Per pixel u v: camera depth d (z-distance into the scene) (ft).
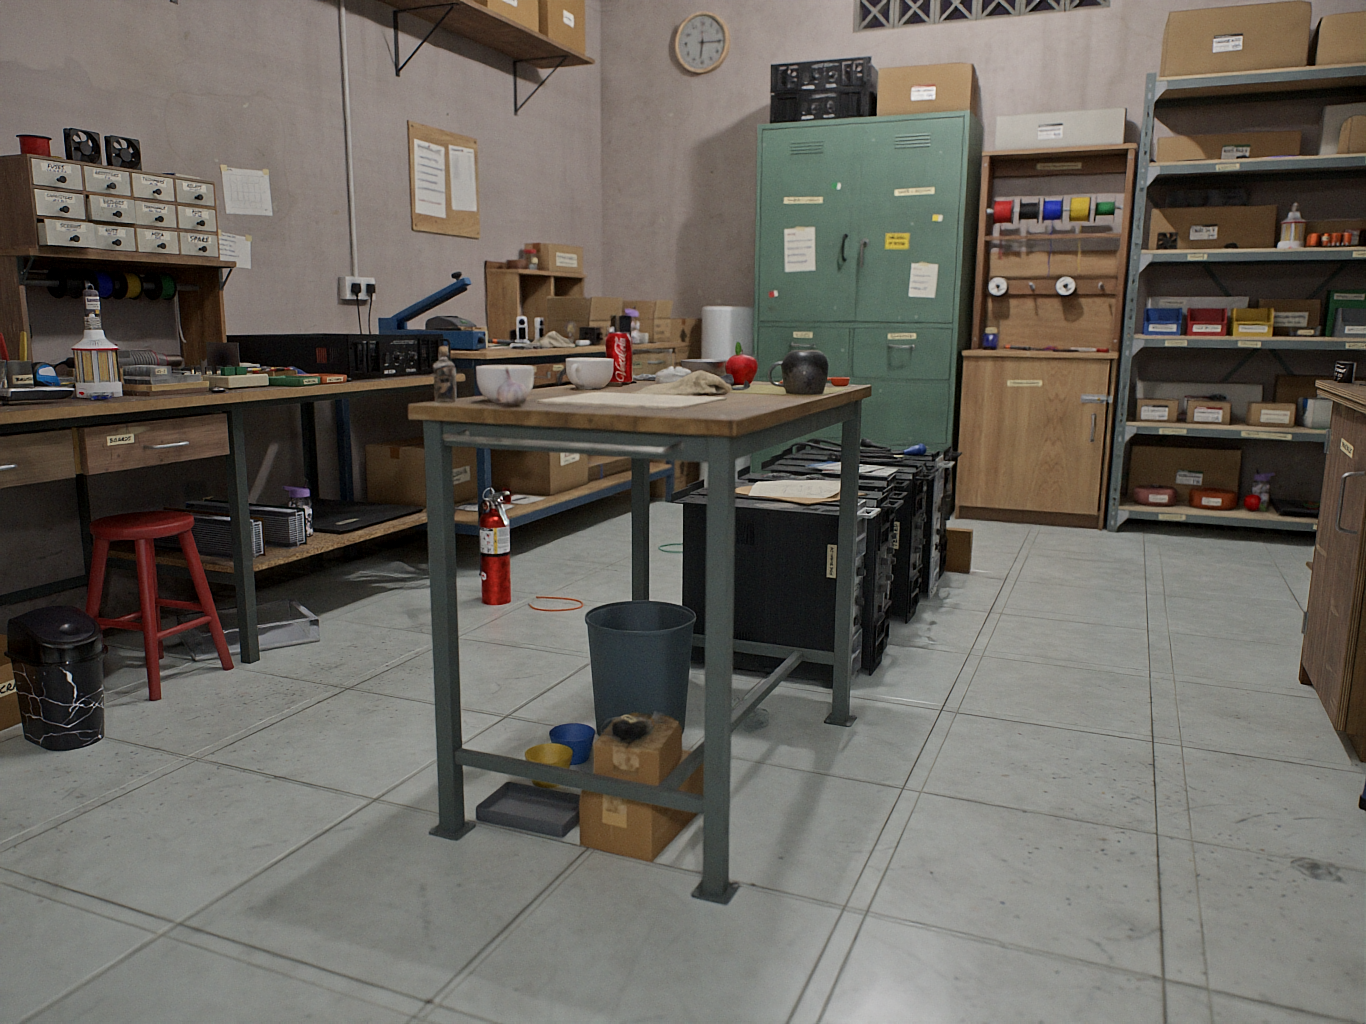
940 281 16.631
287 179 12.923
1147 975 5.310
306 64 13.058
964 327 17.290
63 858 6.379
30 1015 4.962
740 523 9.908
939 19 17.590
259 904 5.897
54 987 5.161
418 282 15.441
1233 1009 5.054
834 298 17.344
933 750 8.052
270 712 8.733
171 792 7.265
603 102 20.072
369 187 14.300
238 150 12.191
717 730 5.802
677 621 8.503
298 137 13.034
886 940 5.595
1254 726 8.569
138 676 9.574
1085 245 17.183
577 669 9.854
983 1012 5.020
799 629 9.384
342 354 11.070
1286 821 6.950
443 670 6.490
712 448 5.524
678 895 6.016
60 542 10.529
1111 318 17.129
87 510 10.472
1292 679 9.694
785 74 17.175
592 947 5.516
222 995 5.109
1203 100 16.130
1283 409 15.288
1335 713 7.956
